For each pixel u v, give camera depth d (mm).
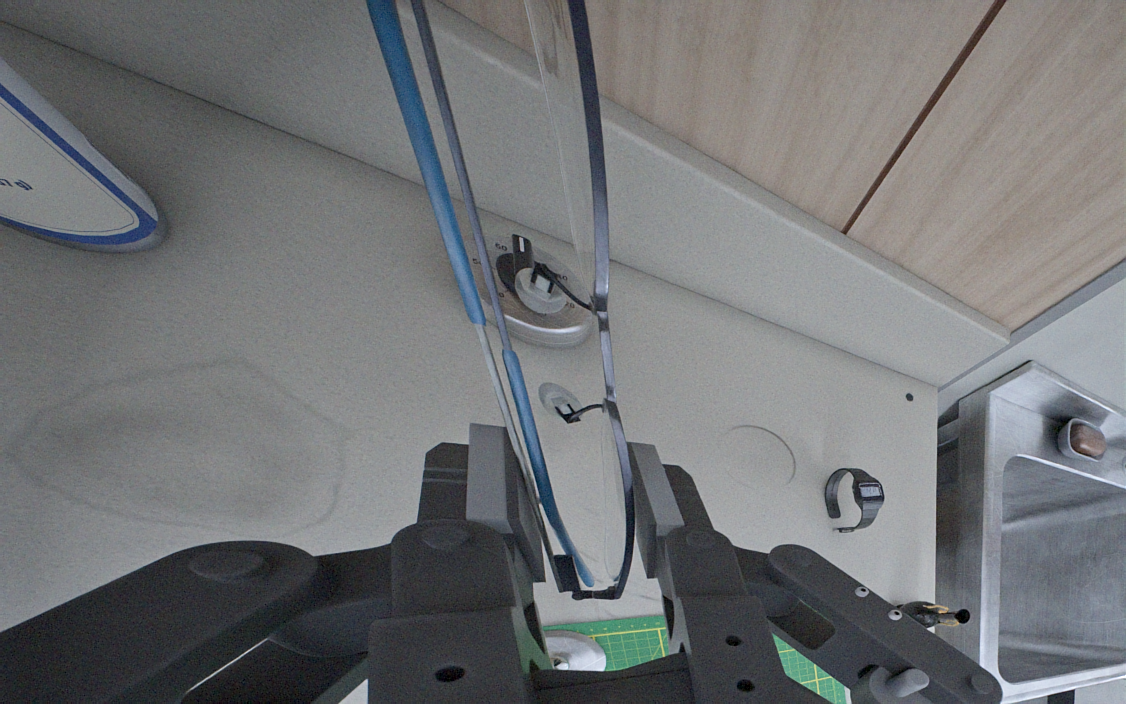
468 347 270
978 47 204
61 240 190
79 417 198
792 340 390
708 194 259
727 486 368
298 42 188
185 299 211
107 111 196
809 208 286
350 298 241
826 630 94
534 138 227
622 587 96
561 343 288
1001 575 1021
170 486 213
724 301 350
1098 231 305
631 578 332
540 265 61
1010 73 214
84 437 199
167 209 206
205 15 179
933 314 368
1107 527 815
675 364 337
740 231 284
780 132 240
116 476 204
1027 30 198
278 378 229
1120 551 798
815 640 91
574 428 304
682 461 346
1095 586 840
